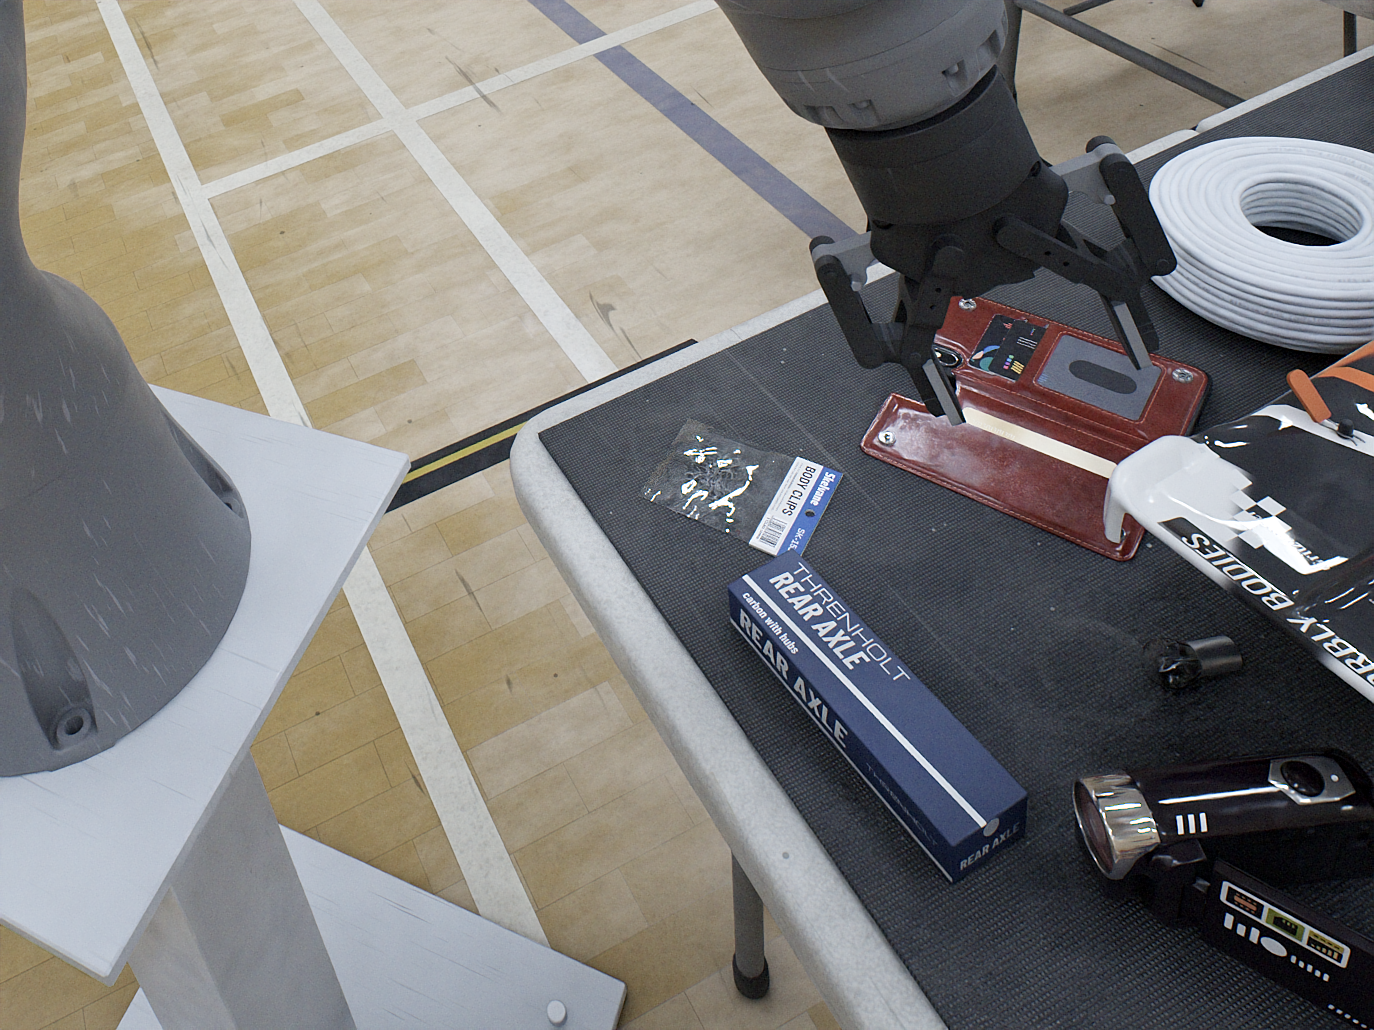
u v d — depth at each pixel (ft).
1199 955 1.761
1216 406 2.519
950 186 1.725
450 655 5.057
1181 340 2.675
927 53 1.626
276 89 9.185
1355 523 1.902
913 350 1.913
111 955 2.023
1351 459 1.998
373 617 5.269
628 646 2.339
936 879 1.902
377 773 4.701
